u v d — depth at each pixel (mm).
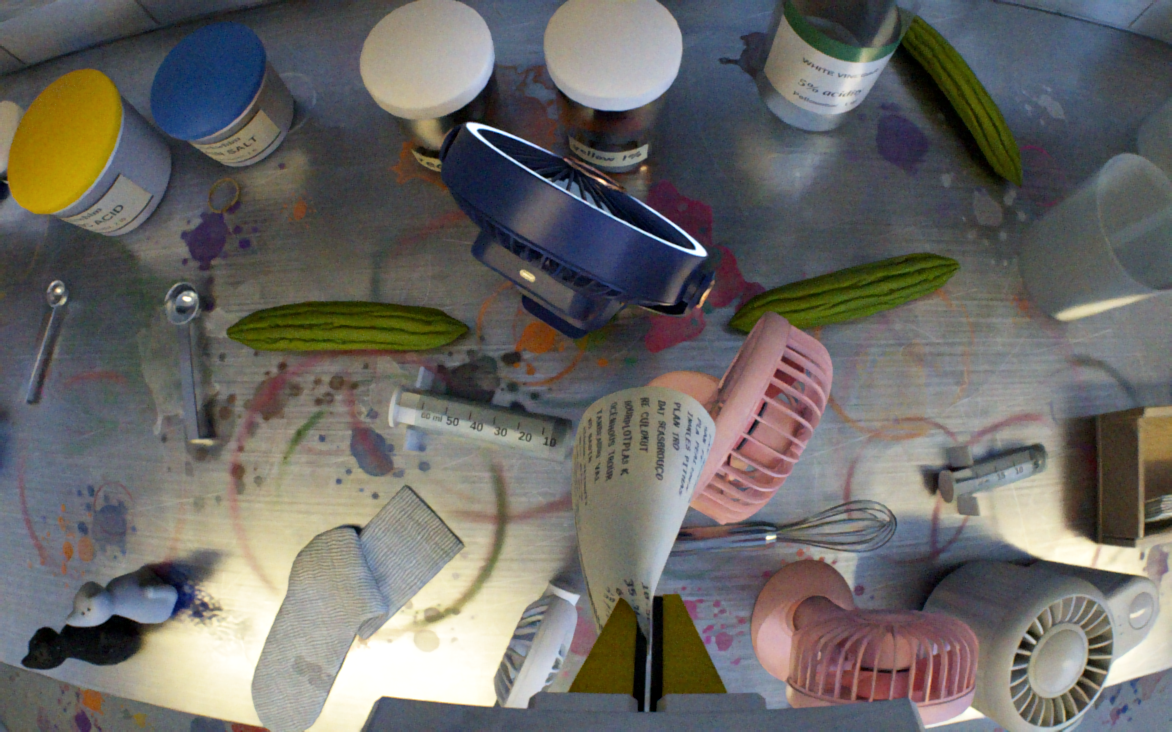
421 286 566
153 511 558
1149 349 511
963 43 563
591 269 358
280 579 543
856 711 82
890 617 333
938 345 529
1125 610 354
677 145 567
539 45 588
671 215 559
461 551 536
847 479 522
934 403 524
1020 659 371
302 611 534
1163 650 470
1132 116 541
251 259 581
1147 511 438
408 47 454
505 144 395
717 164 562
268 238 583
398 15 459
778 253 549
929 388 526
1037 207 537
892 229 545
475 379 553
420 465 547
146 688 537
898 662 323
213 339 574
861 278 503
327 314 528
